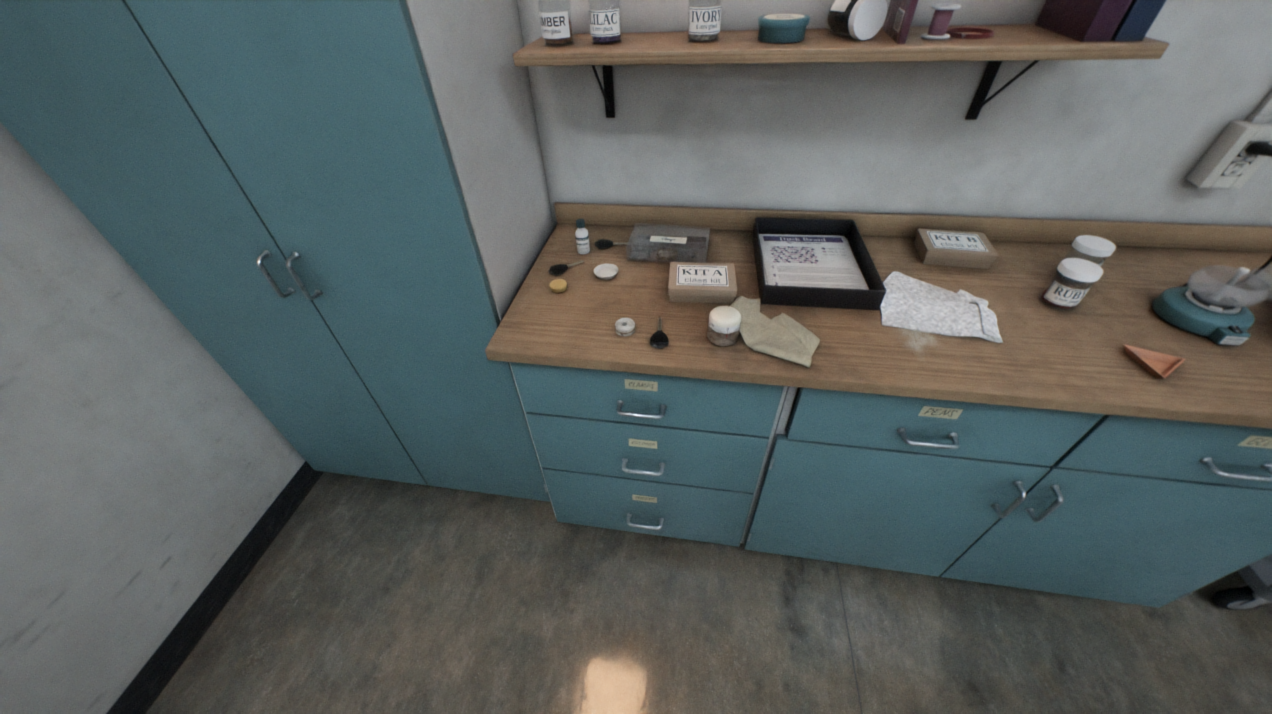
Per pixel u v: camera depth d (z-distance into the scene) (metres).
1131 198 1.046
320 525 1.599
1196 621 1.280
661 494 1.250
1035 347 0.863
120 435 1.126
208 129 0.803
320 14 0.652
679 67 1.016
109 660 1.140
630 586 1.409
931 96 0.977
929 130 1.020
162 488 1.226
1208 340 0.858
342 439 1.470
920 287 1.011
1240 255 1.057
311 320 1.102
